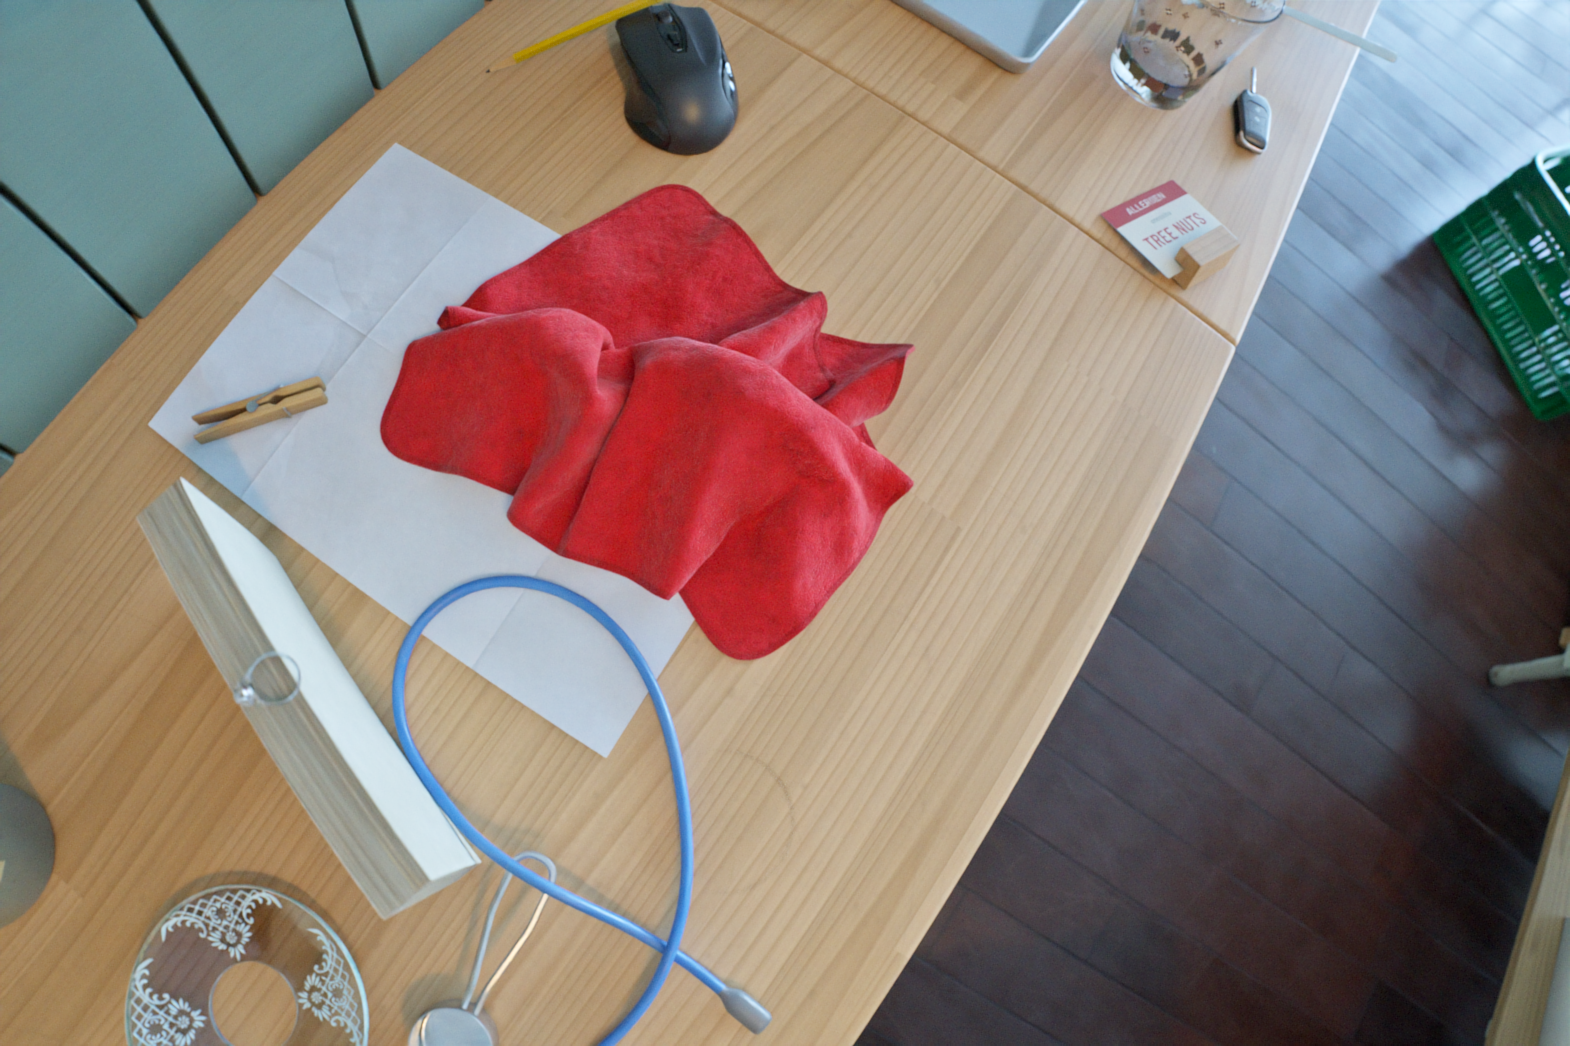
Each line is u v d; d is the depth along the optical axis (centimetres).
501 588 39.9
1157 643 142.4
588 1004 35.6
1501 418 172.4
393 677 37.7
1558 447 173.7
